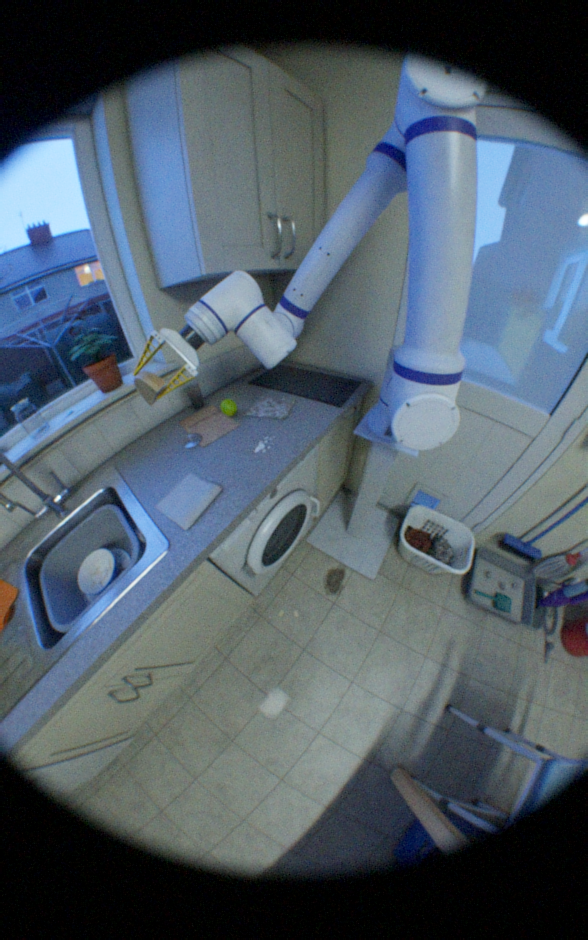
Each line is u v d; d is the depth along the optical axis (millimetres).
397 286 669
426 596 1068
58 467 515
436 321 308
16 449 410
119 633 300
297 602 1105
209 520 497
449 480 1071
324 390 930
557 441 590
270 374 1078
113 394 586
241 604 880
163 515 506
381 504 1545
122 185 283
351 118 285
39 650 225
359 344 924
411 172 170
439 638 891
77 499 533
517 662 686
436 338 328
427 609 1015
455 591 1060
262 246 513
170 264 465
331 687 785
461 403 799
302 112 266
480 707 583
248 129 242
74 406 560
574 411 493
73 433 534
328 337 992
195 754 516
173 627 504
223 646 928
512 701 548
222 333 424
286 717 686
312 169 445
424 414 418
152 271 518
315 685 796
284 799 388
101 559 521
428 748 504
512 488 833
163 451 685
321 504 1276
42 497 422
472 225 188
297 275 430
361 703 718
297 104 237
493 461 846
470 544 1040
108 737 349
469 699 630
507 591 966
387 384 569
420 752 498
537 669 615
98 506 565
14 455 388
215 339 427
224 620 815
